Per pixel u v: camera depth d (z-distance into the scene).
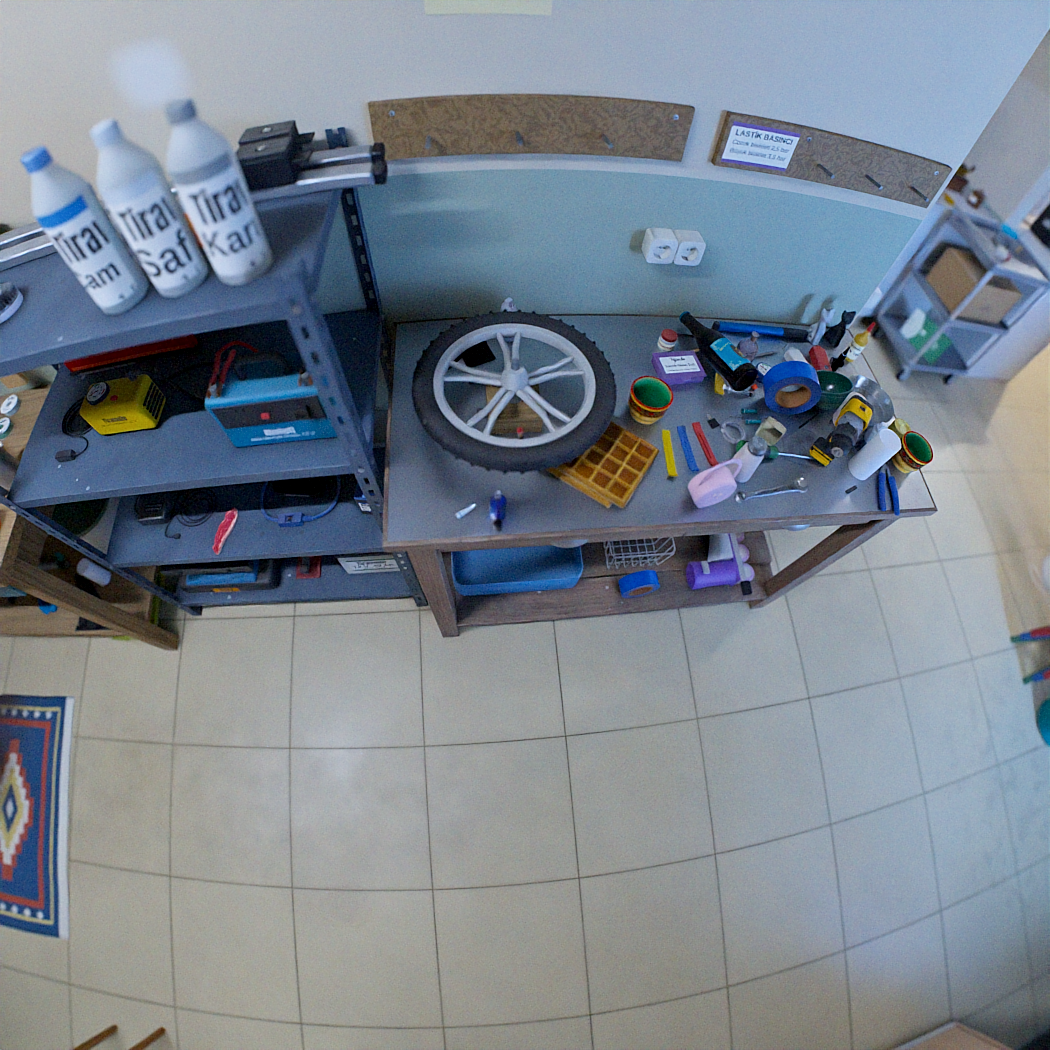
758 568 1.716
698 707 1.660
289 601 1.667
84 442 0.962
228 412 0.836
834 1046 1.129
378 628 1.765
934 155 0.724
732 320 1.198
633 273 1.078
